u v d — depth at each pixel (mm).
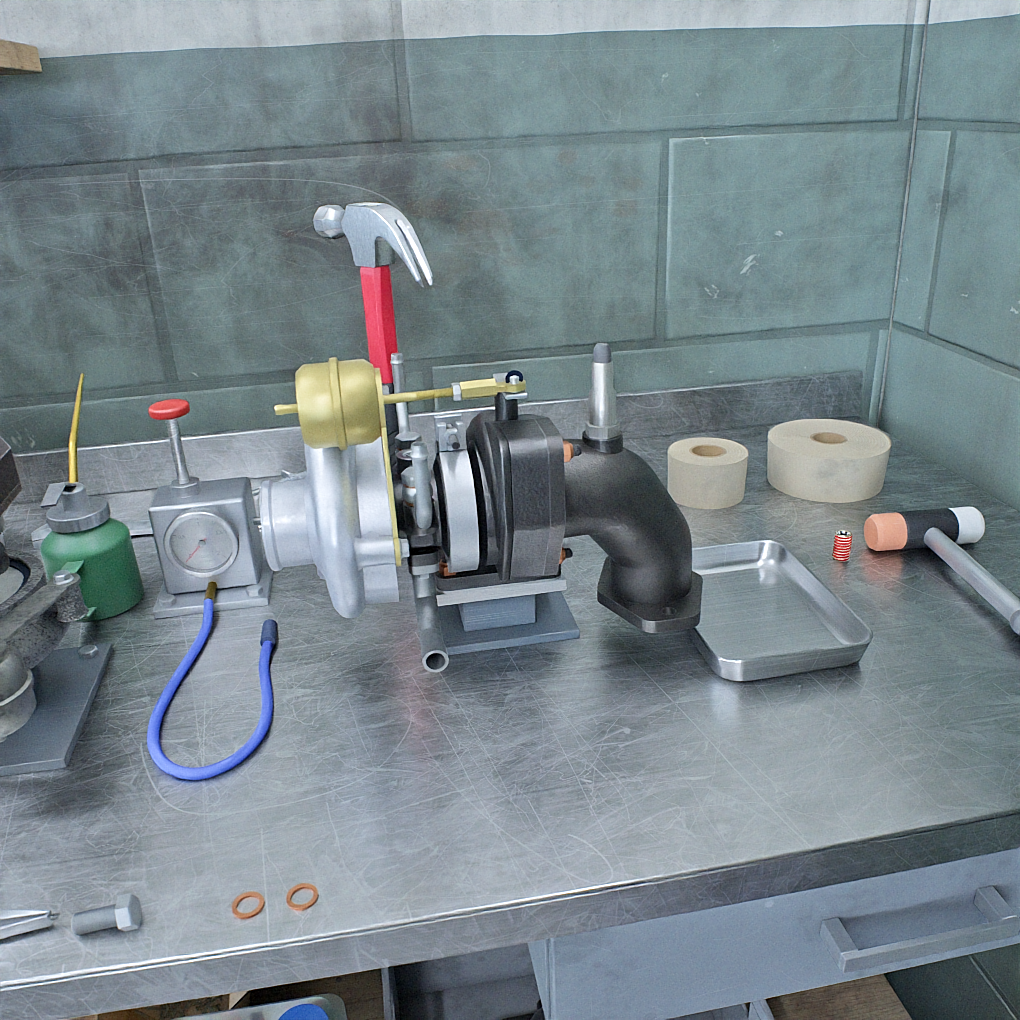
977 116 967
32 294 985
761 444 1110
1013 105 911
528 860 518
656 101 1016
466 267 1057
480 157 1009
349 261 1031
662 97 1015
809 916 586
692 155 1047
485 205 1032
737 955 590
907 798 547
